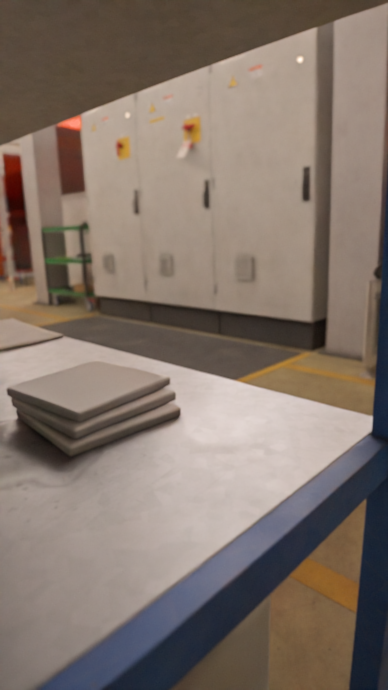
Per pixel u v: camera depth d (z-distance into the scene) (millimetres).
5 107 583
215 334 3454
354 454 351
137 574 233
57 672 179
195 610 210
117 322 4040
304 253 2741
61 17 346
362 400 2046
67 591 222
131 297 4030
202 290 3402
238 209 3021
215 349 3005
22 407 426
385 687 449
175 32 383
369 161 2412
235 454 357
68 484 321
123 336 3485
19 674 178
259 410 442
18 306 5234
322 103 2551
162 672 198
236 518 277
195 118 3117
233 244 3110
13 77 474
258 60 2691
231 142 2951
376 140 2363
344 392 2154
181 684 324
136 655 187
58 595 220
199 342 3214
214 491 307
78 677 178
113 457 358
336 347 2775
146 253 3770
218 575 231
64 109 608
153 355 2910
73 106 596
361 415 421
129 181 3742
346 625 879
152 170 3525
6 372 595
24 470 342
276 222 2835
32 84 500
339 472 326
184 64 460
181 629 203
